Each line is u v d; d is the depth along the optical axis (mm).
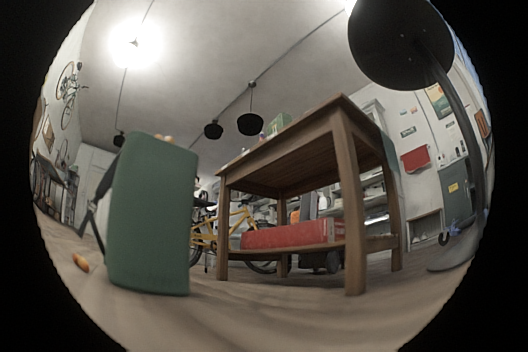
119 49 2186
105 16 1676
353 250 564
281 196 1637
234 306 483
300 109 4234
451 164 1586
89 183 4780
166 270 501
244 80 3536
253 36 2696
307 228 911
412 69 952
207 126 4276
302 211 1729
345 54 2879
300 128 939
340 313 348
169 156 641
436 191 2040
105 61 2629
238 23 2472
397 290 399
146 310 283
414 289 329
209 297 576
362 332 198
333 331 241
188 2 2030
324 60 3053
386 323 196
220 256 1166
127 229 466
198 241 1536
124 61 2336
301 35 2646
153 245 502
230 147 5657
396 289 415
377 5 627
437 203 1976
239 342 220
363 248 562
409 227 2025
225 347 193
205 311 393
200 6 2132
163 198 576
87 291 199
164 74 3262
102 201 2213
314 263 1595
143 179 548
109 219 466
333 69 3210
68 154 3732
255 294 700
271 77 3469
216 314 380
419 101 2488
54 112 2033
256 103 4097
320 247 734
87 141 5108
